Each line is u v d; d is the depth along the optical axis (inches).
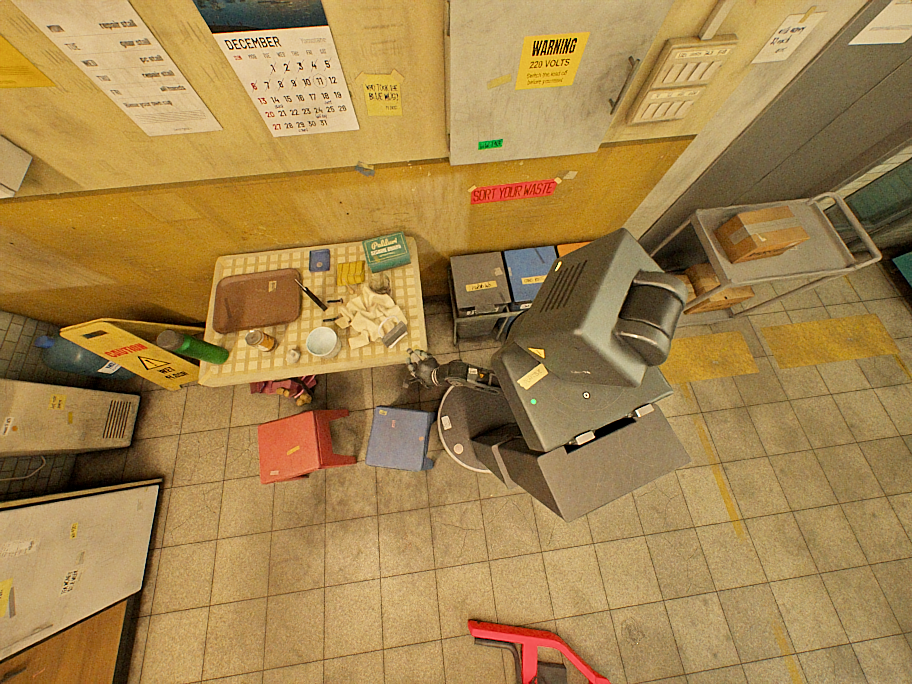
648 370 15.11
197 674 54.54
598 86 28.75
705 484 65.56
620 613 57.94
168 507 63.34
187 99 28.85
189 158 34.48
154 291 58.51
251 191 39.80
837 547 61.83
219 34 24.78
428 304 79.42
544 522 62.93
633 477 15.21
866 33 33.28
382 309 45.77
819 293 81.37
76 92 27.32
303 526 62.37
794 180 55.48
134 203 39.17
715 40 29.32
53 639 44.77
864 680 54.94
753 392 72.32
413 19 25.63
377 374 73.10
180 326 66.18
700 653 56.04
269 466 50.61
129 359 59.64
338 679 54.45
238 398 70.94
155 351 59.98
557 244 61.61
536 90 28.35
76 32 23.60
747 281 49.55
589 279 9.74
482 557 60.80
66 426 55.90
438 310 78.87
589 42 25.25
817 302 80.46
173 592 58.52
